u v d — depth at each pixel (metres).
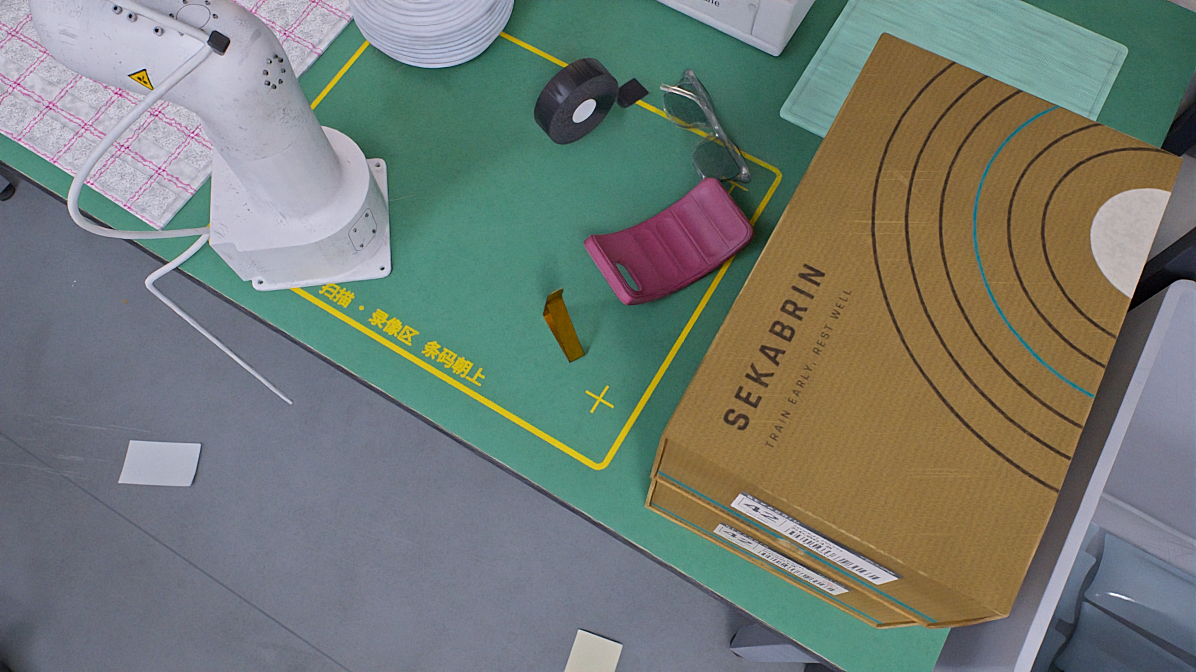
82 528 1.513
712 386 0.505
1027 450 0.492
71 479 1.544
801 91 0.871
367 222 0.767
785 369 0.509
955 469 0.489
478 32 0.861
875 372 0.509
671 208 0.812
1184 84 0.879
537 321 0.788
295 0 0.911
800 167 0.845
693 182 0.839
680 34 0.901
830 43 0.892
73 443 1.567
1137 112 0.868
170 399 1.596
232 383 1.607
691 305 0.794
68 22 0.565
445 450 1.562
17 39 0.894
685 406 0.500
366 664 1.435
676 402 0.761
